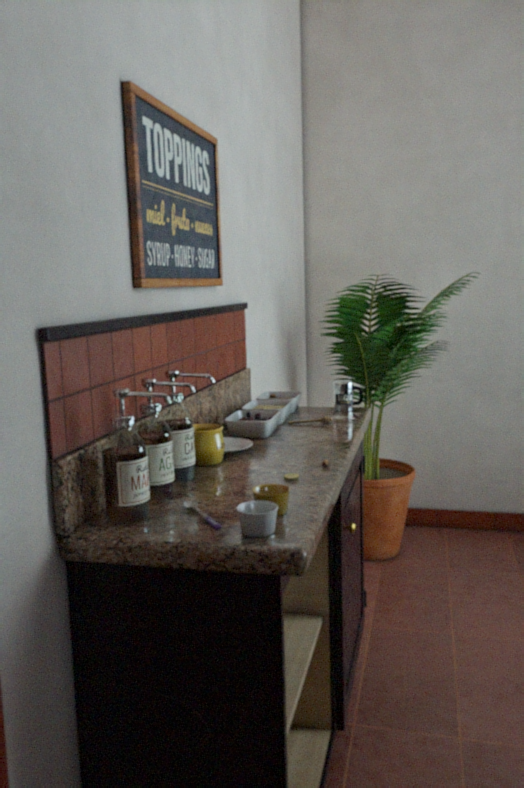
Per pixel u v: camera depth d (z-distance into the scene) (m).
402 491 3.279
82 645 1.310
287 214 3.284
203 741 1.280
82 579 1.289
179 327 1.844
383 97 3.522
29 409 1.175
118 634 1.288
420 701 2.237
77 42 1.330
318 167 3.650
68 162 1.297
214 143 2.095
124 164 1.533
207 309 2.044
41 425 1.212
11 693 1.135
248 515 1.207
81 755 1.349
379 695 2.274
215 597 1.230
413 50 3.457
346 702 1.969
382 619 2.777
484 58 3.388
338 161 3.621
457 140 3.472
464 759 1.967
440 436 3.715
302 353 3.704
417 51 3.453
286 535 1.222
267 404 2.314
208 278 2.071
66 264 1.291
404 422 3.749
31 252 1.179
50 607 1.247
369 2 3.471
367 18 3.484
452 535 3.658
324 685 1.904
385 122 3.538
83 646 1.310
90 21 1.380
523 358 3.556
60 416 1.253
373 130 3.558
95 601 1.289
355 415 2.295
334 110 3.587
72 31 1.311
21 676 1.162
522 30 3.333
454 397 3.667
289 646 1.721
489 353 3.591
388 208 3.599
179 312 1.815
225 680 1.250
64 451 1.267
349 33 3.515
